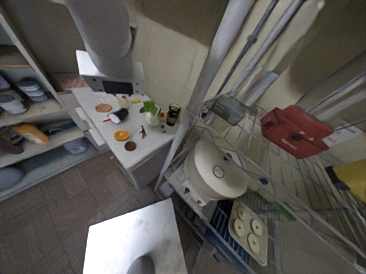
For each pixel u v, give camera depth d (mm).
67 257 658
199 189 432
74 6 86
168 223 368
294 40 286
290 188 492
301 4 250
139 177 634
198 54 486
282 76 338
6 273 526
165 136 589
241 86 432
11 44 485
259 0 292
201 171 386
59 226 736
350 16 214
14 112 510
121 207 947
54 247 664
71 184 926
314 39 263
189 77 579
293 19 270
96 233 292
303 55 288
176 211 1078
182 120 210
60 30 579
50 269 600
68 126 866
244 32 348
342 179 184
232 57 405
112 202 948
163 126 608
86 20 99
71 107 667
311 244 415
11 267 547
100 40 120
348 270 299
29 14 470
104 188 997
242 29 347
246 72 371
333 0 219
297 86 325
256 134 483
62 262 636
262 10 298
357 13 207
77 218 800
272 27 302
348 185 176
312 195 440
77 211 826
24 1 438
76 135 852
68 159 973
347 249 331
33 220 705
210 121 584
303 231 468
